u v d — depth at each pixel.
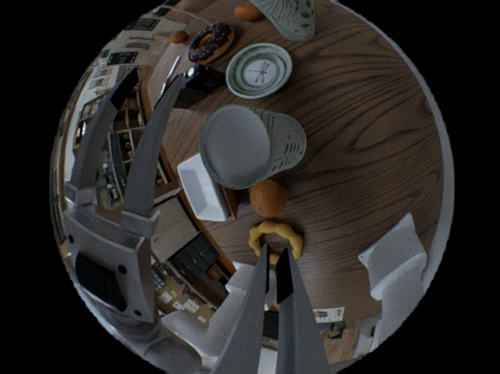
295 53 0.098
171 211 1.575
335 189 0.148
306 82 0.114
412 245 0.052
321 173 0.150
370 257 0.130
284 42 0.093
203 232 1.841
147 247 0.063
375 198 0.119
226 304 0.204
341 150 0.128
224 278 1.970
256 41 0.106
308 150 0.148
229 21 0.088
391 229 0.109
